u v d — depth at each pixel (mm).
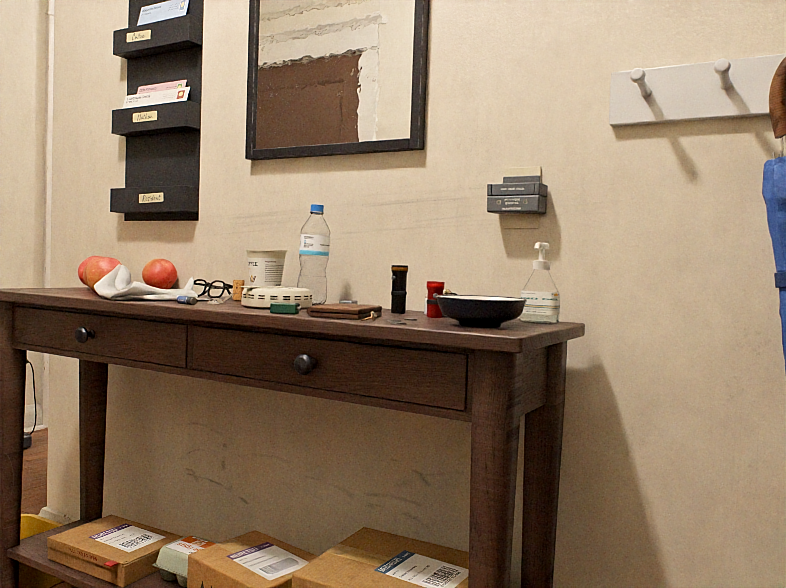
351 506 1464
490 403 931
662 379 1138
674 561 1133
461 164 1319
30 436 3042
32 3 3277
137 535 1546
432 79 1348
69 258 1951
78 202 1926
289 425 1548
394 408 1028
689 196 1112
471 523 951
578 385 1210
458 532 1336
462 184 1319
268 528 1585
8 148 3213
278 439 1565
